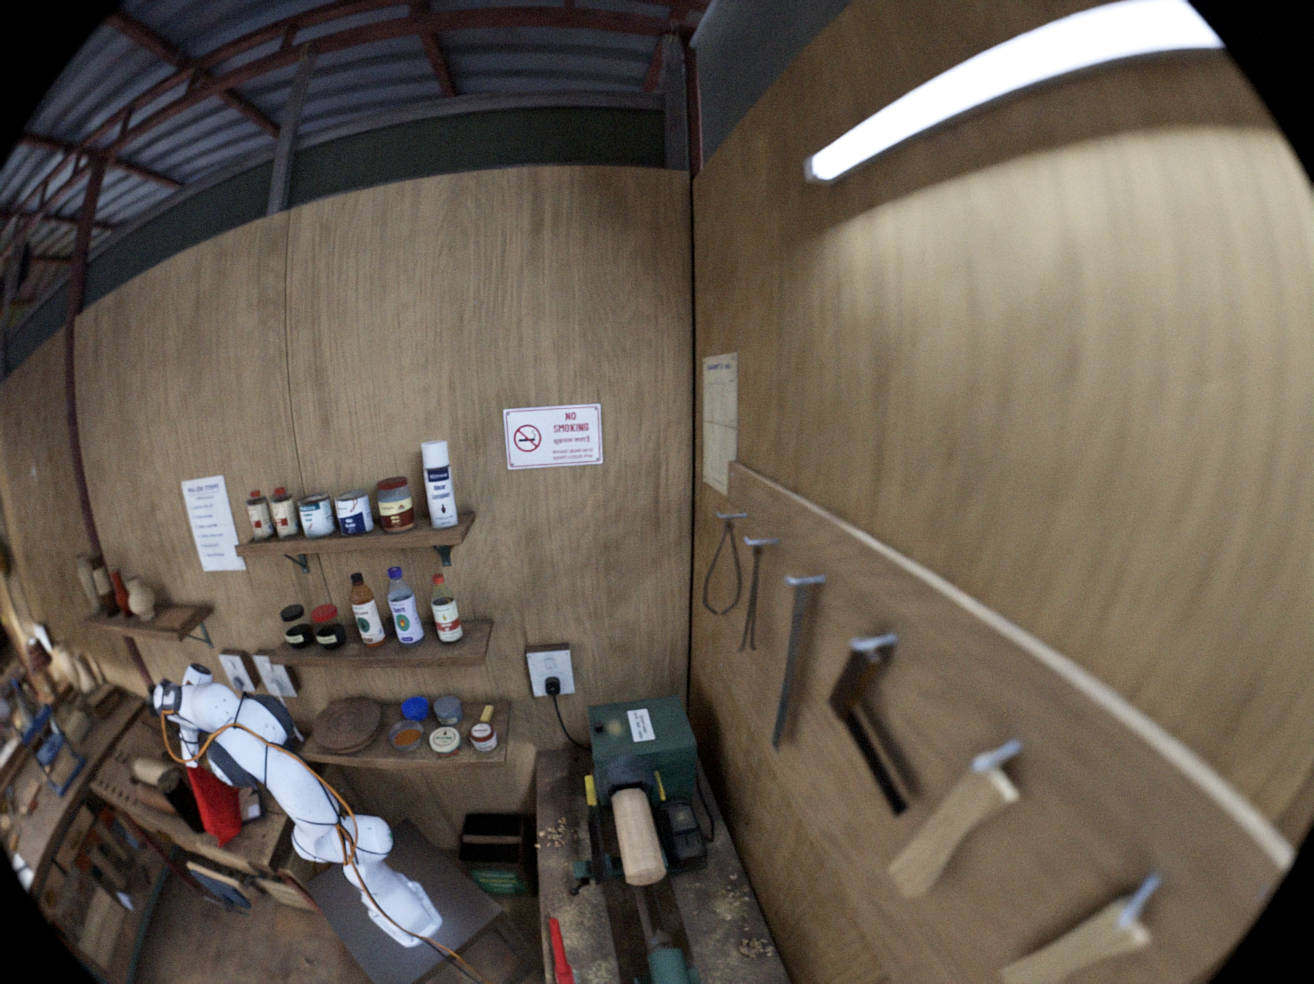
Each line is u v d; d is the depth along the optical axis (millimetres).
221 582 982
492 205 887
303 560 1030
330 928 925
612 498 1166
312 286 839
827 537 538
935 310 333
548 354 1027
